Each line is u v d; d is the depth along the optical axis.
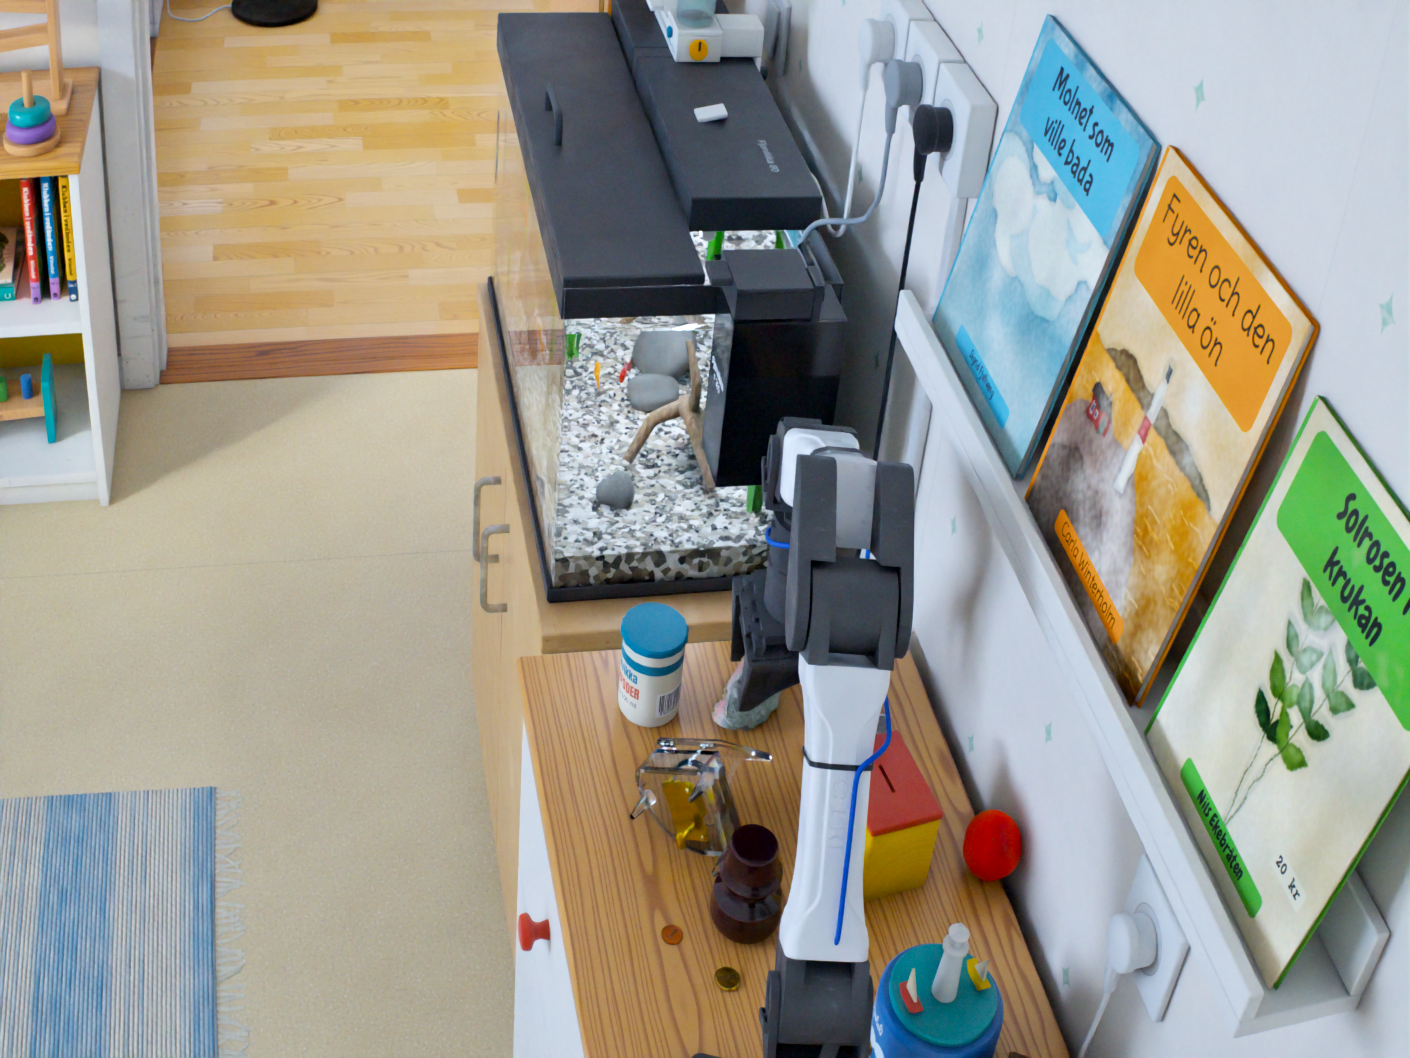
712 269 1.678
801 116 2.134
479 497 2.206
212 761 2.630
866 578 1.245
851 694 1.246
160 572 2.939
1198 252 1.164
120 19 2.927
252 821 2.551
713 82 2.005
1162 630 1.159
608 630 1.879
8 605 2.823
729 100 1.973
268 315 3.577
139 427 3.238
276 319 3.569
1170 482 1.169
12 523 2.982
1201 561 1.127
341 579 2.987
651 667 1.614
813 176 1.896
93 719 2.657
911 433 1.766
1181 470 1.159
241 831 2.533
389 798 2.625
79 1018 2.230
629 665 1.626
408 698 2.792
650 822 1.565
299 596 2.941
